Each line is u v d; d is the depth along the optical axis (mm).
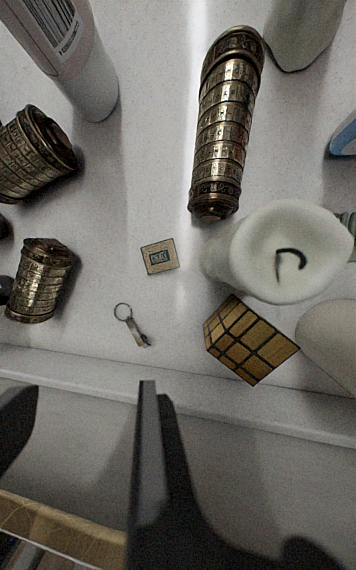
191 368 199
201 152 112
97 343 217
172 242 165
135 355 210
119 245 180
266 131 135
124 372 195
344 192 134
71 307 211
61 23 94
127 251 180
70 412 156
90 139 161
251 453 128
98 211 176
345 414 151
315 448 134
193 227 162
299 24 103
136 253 179
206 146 109
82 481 108
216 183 109
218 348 126
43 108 163
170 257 168
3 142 129
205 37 129
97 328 211
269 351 118
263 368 122
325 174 134
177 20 129
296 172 137
